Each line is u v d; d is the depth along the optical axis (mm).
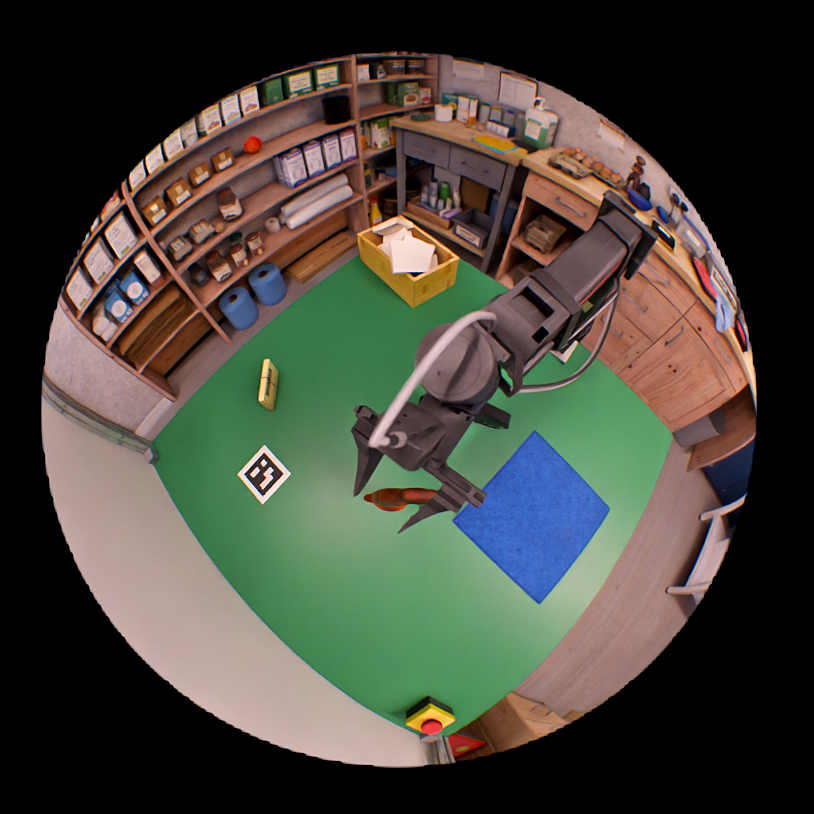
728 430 979
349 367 666
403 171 1458
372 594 503
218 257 1168
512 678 424
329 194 1422
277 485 576
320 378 657
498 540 533
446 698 414
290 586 505
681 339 904
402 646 464
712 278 652
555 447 597
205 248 1057
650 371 1166
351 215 1781
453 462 591
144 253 808
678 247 734
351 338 692
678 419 1158
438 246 680
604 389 644
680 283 745
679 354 957
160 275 948
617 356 1290
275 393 639
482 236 1504
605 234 253
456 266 682
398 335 694
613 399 635
